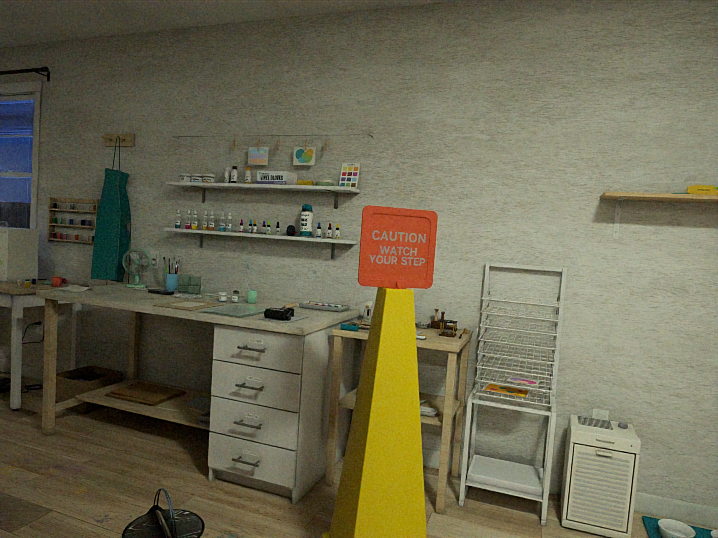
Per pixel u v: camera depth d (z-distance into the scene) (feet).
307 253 9.543
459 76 8.467
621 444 6.834
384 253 5.261
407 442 5.167
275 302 9.404
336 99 9.241
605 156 7.746
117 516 6.684
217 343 7.611
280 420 7.281
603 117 7.737
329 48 9.256
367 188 9.091
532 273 8.170
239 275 10.074
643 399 7.672
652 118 7.509
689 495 7.497
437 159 8.640
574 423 7.316
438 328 8.452
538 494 7.319
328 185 8.935
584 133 7.837
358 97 9.093
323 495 7.625
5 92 12.149
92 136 11.289
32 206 11.959
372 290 9.121
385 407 5.110
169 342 10.728
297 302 9.649
